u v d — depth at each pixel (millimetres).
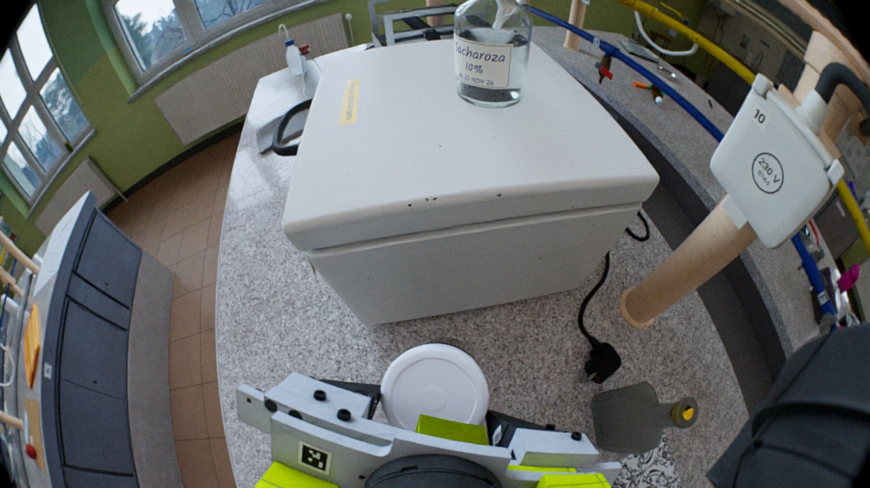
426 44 346
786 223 87
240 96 1918
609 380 332
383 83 285
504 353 365
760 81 72
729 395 279
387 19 443
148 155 1906
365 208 193
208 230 1667
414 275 275
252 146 639
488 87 223
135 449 668
